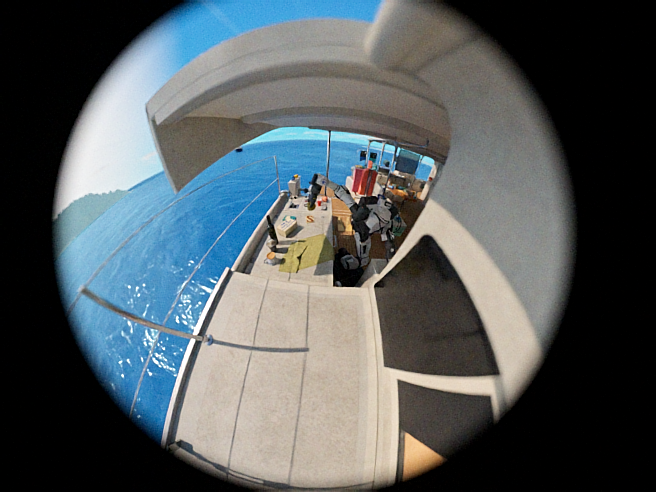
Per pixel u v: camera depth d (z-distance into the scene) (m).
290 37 0.077
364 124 0.926
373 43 0.062
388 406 0.182
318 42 0.086
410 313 0.301
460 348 0.097
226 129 0.535
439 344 0.153
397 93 0.227
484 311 0.085
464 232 0.169
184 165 0.351
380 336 0.439
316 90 0.316
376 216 0.951
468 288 0.137
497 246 0.088
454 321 0.142
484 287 0.101
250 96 0.305
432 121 0.330
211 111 0.328
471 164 0.131
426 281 0.270
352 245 2.444
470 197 0.149
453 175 0.189
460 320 0.128
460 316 0.132
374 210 0.984
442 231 0.239
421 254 0.312
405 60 0.074
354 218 0.985
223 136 0.534
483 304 0.092
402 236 2.679
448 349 0.123
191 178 0.409
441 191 0.238
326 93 0.342
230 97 0.265
